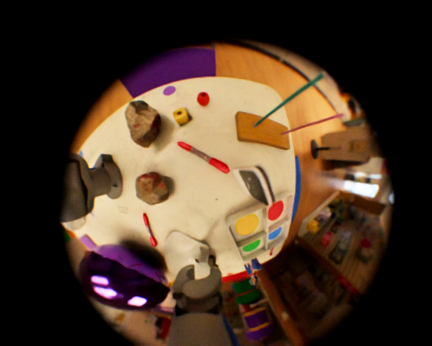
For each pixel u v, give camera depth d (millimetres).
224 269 315
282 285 1972
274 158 172
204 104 87
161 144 108
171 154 124
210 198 179
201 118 106
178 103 76
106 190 70
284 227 277
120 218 128
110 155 64
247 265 346
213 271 133
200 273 189
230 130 130
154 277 133
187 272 111
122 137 64
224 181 172
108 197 90
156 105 63
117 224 129
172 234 181
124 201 120
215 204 187
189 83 56
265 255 346
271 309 739
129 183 112
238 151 152
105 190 67
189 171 148
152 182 96
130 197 124
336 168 861
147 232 170
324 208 1483
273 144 139
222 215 201
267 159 170
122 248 110
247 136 123
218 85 70
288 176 202
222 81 65
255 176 89
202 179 160
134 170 107
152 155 111
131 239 162
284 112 116
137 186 88
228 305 1817
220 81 65
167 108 75
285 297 1632
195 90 69
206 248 210
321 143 769
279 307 565
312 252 1106
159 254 210
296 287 1772
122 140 67
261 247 291
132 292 59
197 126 113
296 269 1576
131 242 165
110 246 83
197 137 123
